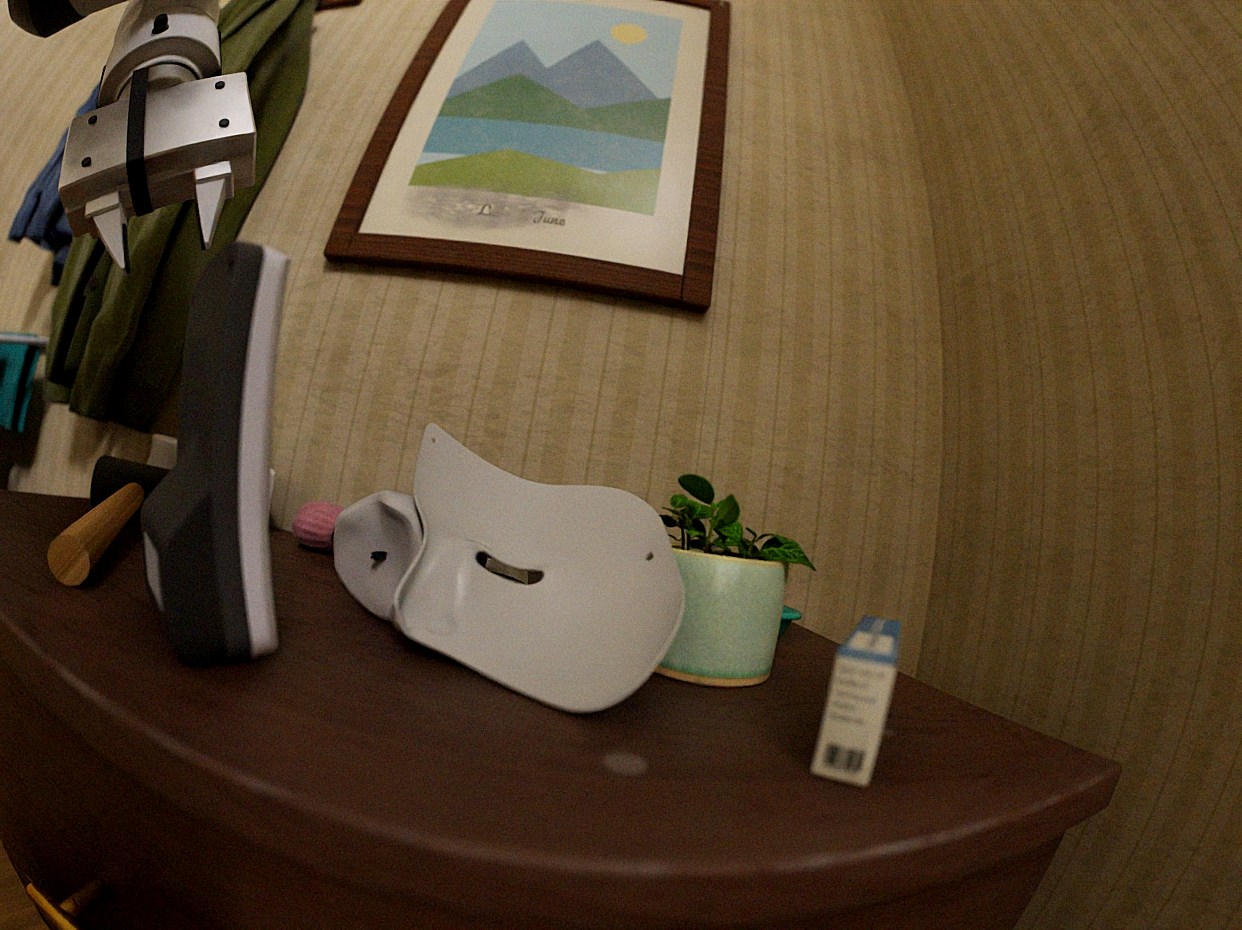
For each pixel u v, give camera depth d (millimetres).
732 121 569
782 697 212
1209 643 146
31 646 72
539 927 90
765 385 523
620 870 83
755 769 136
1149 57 140
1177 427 213
